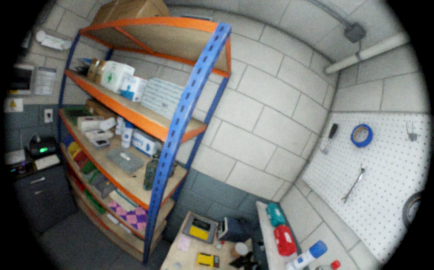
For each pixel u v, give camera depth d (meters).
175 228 0.916
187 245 0.533
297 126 0.654
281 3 0.363
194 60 0.651
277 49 0.602
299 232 0.411
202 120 0.729
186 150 0.770
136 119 0.330
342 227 0.221
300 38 0.548
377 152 0.203
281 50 0.599
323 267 0.163
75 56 0.448
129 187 0.405
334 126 0.479
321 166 0.507
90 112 0.697
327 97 0.592
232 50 0.644
